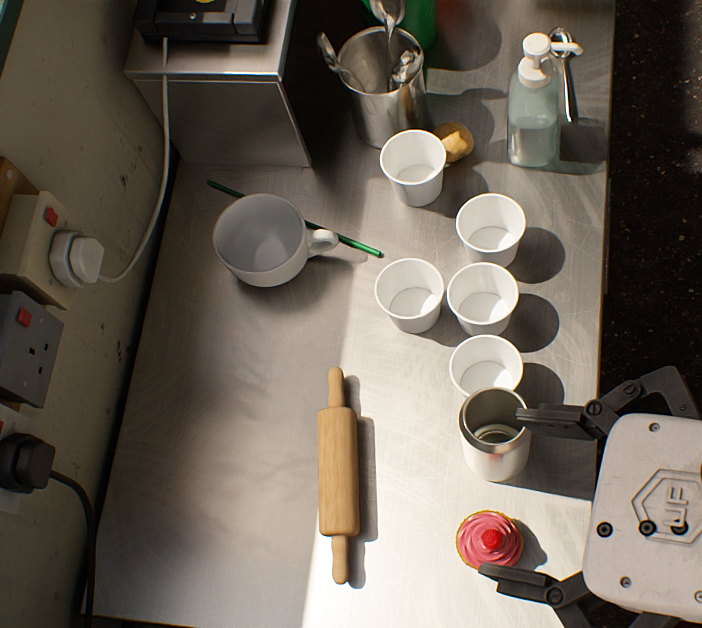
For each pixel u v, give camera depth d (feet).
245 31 3.207
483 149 3.736
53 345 2.798
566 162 3.664
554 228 3.572
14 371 2.593
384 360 3.478
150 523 3.381
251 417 3.471
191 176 3.882
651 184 6.610
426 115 3.754
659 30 7.050
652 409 6.047
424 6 3.651
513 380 3.353
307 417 3.441
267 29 3.282
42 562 3.108
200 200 3.835
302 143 3.653
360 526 3.272
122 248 3.543
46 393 2.777
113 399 3.560
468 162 3.725
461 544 3.068
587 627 1.559
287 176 3.818
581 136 3.696
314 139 3.863
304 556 3.262
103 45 3.274
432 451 3.331
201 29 3.226
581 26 3.878
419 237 3.637
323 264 3.654
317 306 3.594
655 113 6.806
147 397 3.557
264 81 3.255
